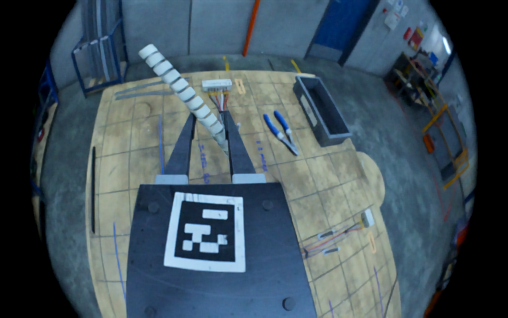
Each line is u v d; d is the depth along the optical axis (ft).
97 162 1.245
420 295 3.945
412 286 4.163
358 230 1.580
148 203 0.300
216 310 0.210
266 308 0.222
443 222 6.423
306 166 1.767
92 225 0.987
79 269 2.397
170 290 0.214
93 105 4.492
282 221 0.328
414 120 10.209
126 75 5.383
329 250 1.345
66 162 3.406
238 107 1.895
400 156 7.247
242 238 0.294
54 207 2.682
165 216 0.292
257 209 0.337
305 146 1.879
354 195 1.759
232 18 5.781
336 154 1.948
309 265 1.333
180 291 0.217
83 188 3.373
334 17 6.838
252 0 5.332
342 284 1.296
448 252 5.498
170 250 0.255
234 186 0.363
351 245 1.490
